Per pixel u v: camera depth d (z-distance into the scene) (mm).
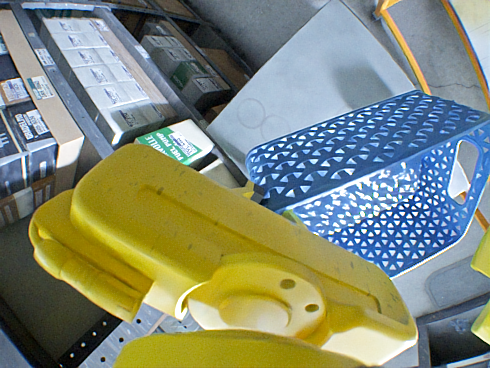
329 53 419
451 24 732
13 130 310
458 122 159
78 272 66
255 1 1107
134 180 102
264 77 501
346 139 207
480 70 302
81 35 555
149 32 818
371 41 372
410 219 310
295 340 55
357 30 375
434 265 1239
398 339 81
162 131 559
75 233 78
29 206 432
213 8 1220
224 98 968
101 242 77
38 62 390
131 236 77
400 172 304
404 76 370
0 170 280
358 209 332
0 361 153
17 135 313
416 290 1368
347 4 924
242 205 130
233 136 602
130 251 76
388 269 272
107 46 611
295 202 162
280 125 533
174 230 89
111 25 645
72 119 397
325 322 90
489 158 175
